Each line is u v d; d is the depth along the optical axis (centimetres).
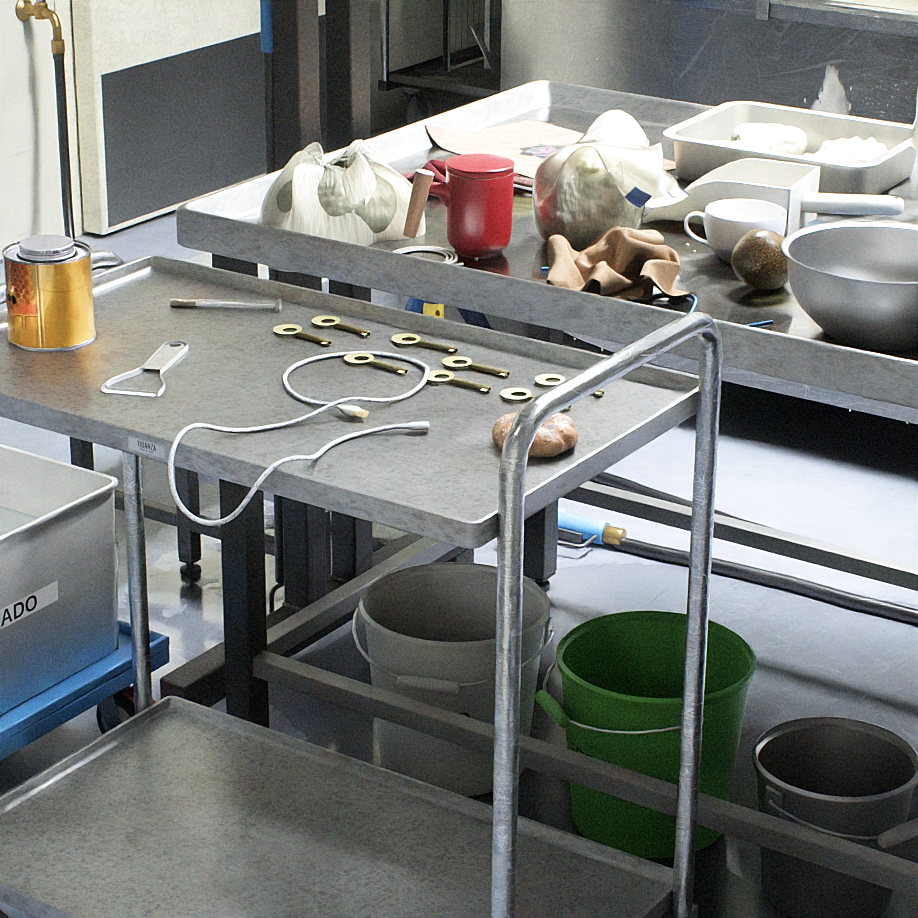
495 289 279.4
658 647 334.4
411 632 348.8
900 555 415.0
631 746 312.8
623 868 283.5
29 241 267.4
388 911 274.4
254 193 316.0
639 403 253.4
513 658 225.2
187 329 274.5
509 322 531.6
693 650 262.2
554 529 396.3
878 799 296.5
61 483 339.4
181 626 385.7
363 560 371.7
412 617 348.2
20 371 260.7
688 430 470.3
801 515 431.1
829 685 368.7
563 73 467.0
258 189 316.9
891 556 414.6
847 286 258.9
